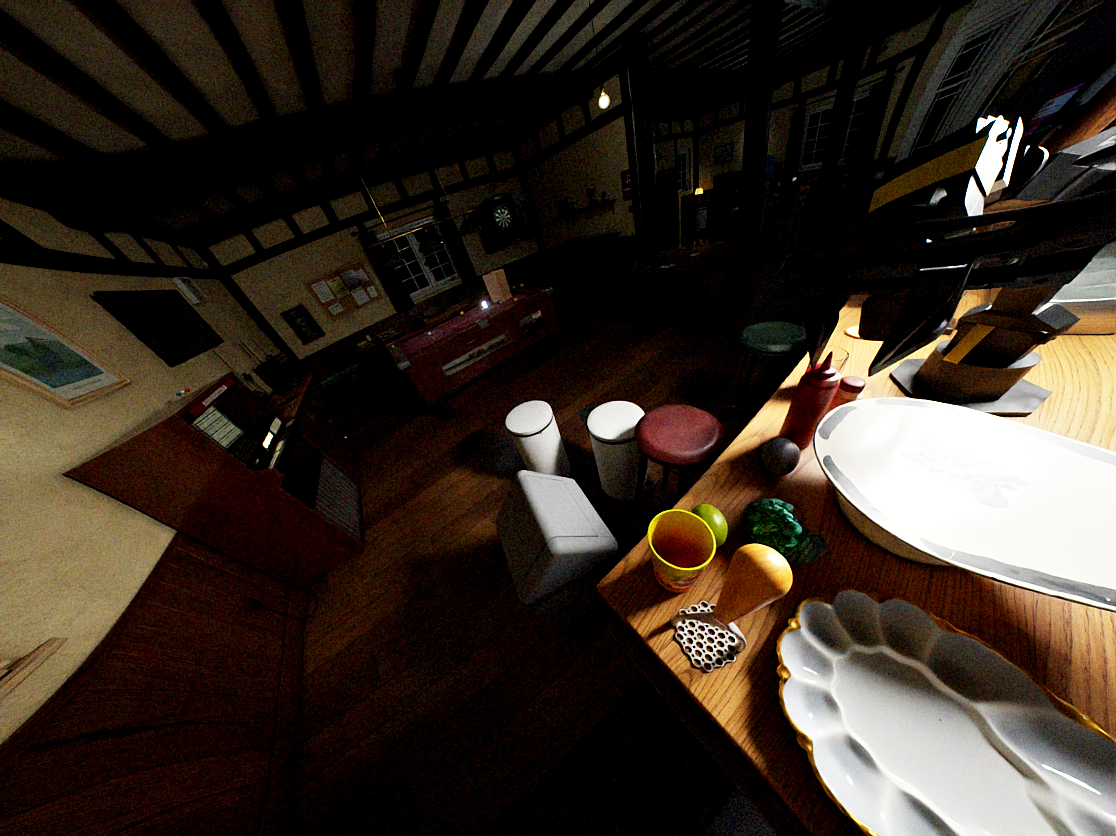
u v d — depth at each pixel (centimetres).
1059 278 11.7
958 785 18.2
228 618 116.2
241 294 339.4
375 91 204.2
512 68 235.4
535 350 378.6
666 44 272.8
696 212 677.9
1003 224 26.3
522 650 117.8
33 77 107.0
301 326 394.0
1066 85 177.2
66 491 87.4
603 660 106.7
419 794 85.4
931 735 19.8
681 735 82.0
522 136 431.4
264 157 188.2
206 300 252.0
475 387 343.3
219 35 110.8
